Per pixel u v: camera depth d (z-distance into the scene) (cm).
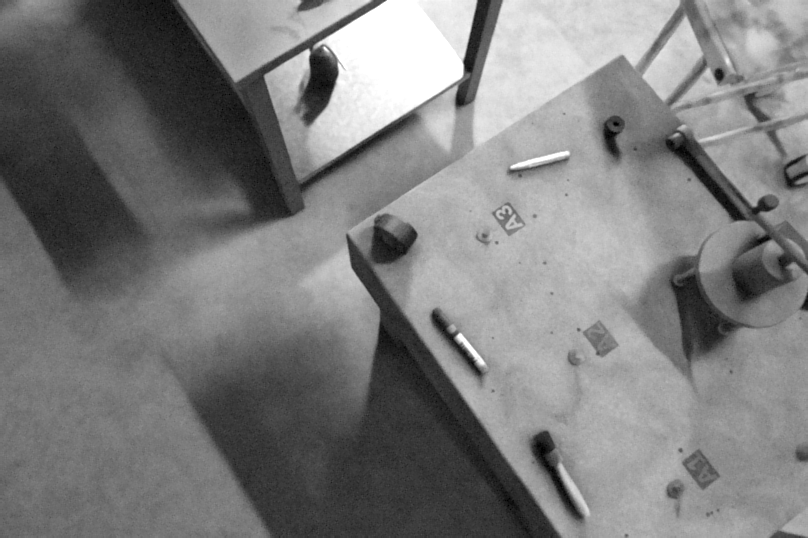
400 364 187.8
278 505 178.7
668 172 126.9
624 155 127.7
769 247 102.7
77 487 179.3
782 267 102.0
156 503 178.5
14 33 211.0
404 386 186.3
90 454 181.3
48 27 211.6
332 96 185.0
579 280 121.8
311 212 198.0
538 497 112.9
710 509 112.7
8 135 202.9
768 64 109.1
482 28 167.7
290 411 184.5
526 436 115.2
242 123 204.5
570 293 121.2
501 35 212.5
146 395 185.1
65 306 190.7
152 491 179.2
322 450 182.1
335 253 195.2
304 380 186.5
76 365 186.9
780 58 109.3
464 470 181.2
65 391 185.2
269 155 157.0
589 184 126.2
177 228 196.5
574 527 111.8
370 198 199.2
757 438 115.5
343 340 189.2
